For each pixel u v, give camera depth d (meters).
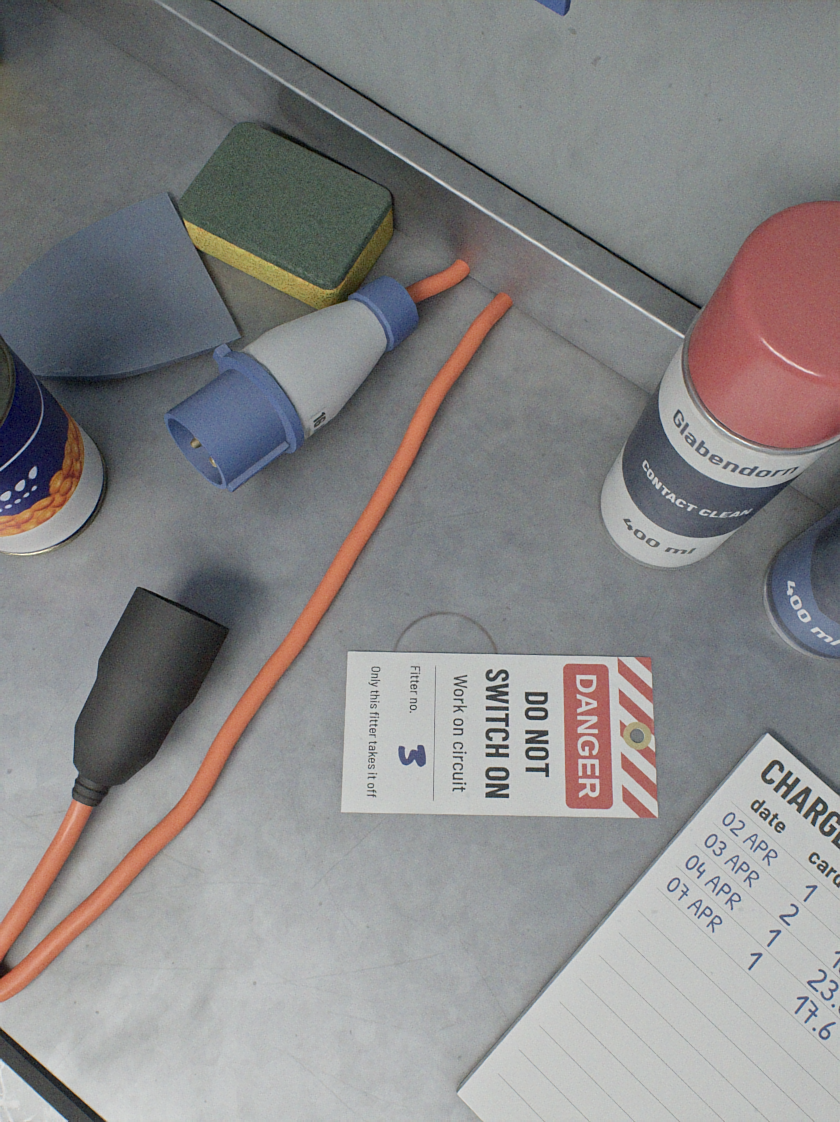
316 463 0.458
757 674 0.432
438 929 0.401
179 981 0.395
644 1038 0.385
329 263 0.451
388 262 0.488
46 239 0.491
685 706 0.427
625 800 0.415
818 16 0.274
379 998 0.394
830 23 0.273
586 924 0.402
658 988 0.390
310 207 0.460
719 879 0.402
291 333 0.421
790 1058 0.383
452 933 0.401
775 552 0.447
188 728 0.423
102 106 0.513
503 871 0.408
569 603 0.440
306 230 0.456
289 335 0.420
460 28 0.371
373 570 0.444
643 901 0.399
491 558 0.446
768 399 0.274
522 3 0.341
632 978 0.391
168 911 0.402
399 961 0.398
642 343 0.435
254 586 0.441
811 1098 0.379
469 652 0.433
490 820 0.413
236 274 0.486
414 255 0.490
